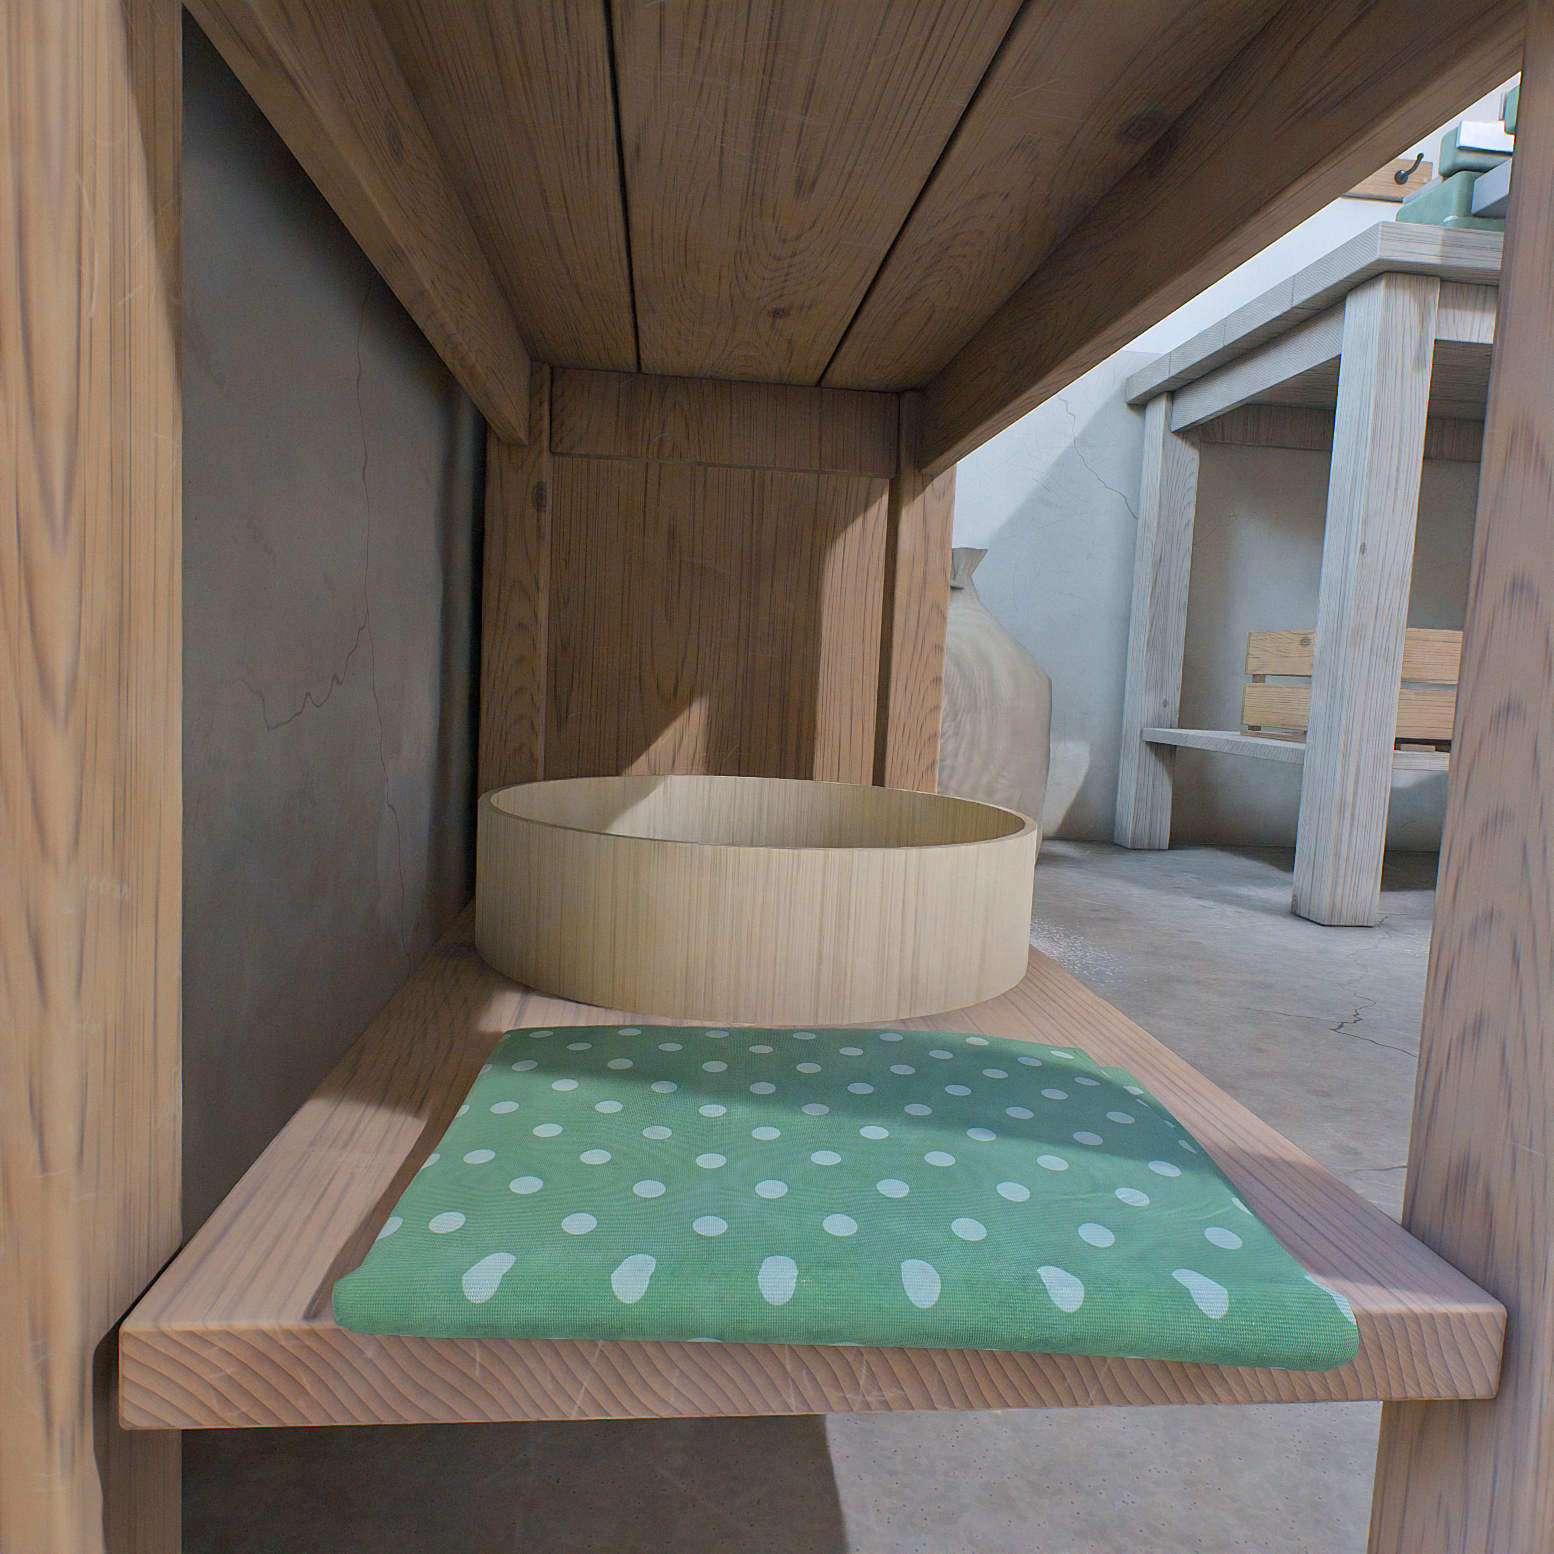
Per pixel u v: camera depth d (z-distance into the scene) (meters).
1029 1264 0.212
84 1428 0.206
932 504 0.933
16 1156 0.196
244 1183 0.262
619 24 0.416
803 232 0.605
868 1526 0.374
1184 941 1.266
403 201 0.464
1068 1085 0.301
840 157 0.515
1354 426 1.358
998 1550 0.366
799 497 1.049
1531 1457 0.236
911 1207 0.228
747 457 0.928
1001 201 0.554
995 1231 0.221
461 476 0.973
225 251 0.451
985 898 0.434
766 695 1.064
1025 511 1.992
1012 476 1.984
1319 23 0.361
